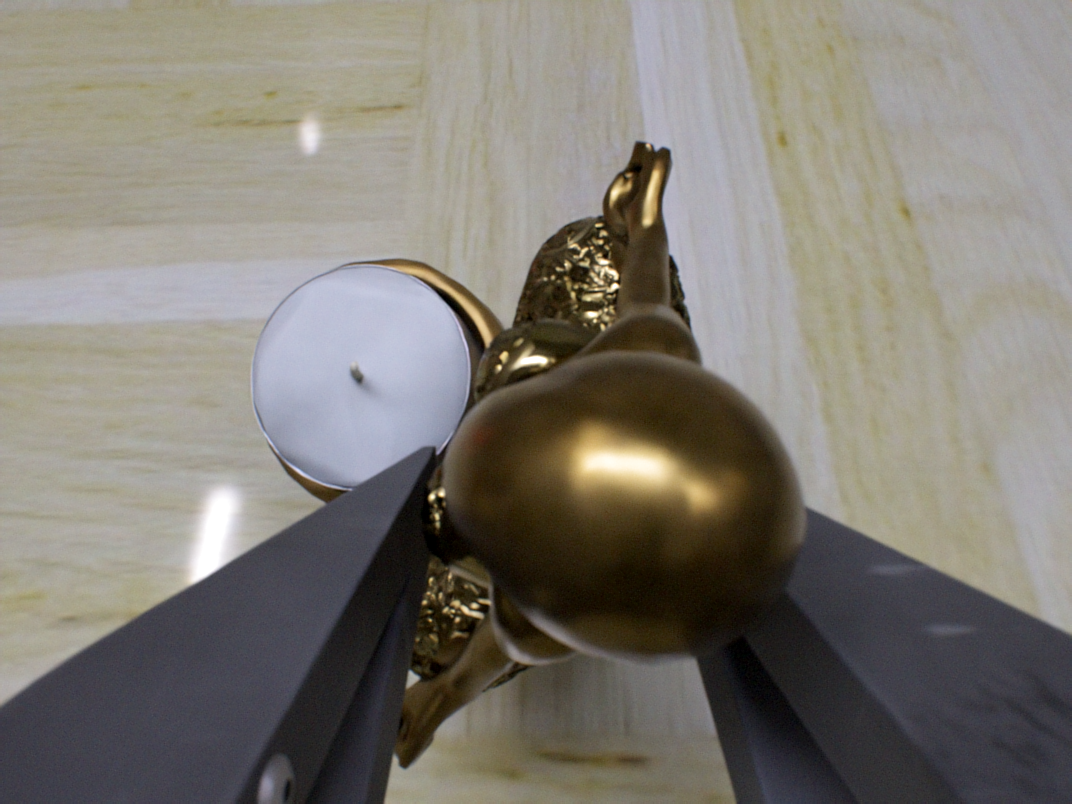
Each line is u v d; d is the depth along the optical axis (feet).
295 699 0.205
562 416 0.170
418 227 0.902
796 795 0.281
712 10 1.089
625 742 0.621
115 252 0.896
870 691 0.202
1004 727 0.188
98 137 0.995
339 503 0.317
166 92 1.035
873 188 0.912
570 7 1.102
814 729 0.236
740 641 0.318
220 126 0.998
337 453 0.491
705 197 0.913
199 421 0.780
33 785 0.174
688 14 1.086
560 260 0.495
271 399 0.499
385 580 0.295
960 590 0.245
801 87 1.004
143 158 0.973
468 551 0.320
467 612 0.473
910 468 0.732
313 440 0.494
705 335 0.815
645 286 0.437
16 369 0.818
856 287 0.840
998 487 0.720
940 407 0.764
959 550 0.692
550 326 0.332
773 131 0.965
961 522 0.705
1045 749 0.181
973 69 1.011
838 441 0.749
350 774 0.286
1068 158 0.927
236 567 0.266
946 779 0.174
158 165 0.966
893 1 1.088
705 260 0.865
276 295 0.858
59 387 0.805
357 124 0.993
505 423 0.178
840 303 0.830
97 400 0.796
